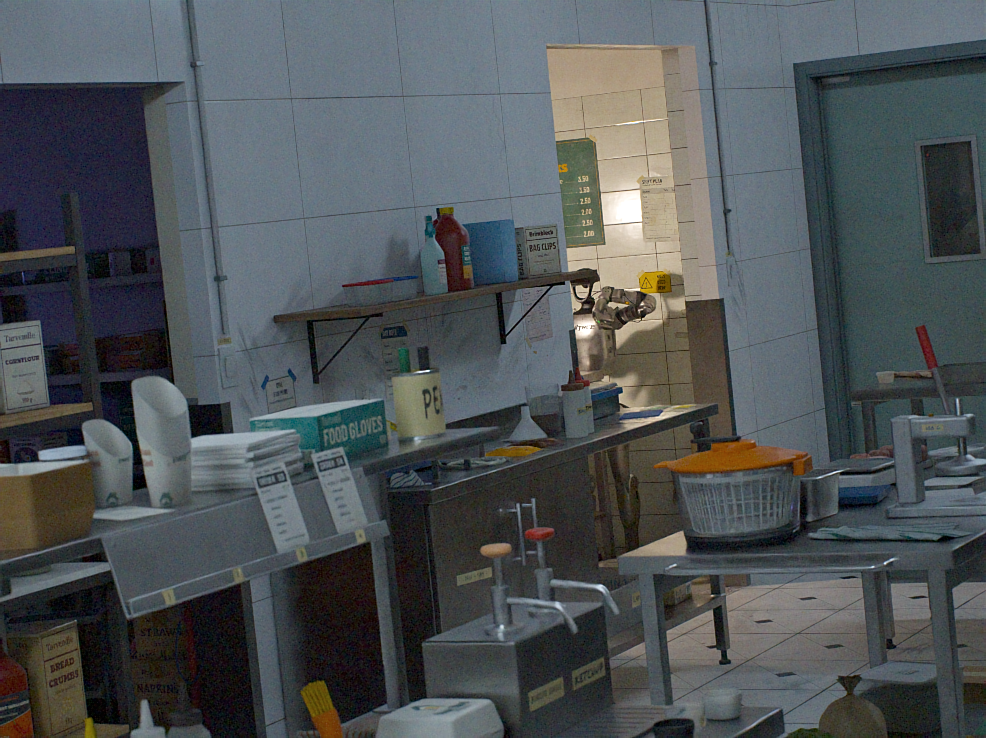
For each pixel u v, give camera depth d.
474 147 8.198
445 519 6.780
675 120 9.903
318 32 7.395
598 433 7.754
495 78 8.353
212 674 6.959
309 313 7.029
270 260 7.102
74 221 5.583
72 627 5.655
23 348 5.532
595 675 3.762
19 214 8.896
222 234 6.900
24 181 8.869
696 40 9.844
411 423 3.790
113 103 8.640
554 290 8.646
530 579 7.191
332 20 7.467
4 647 5.995
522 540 7.073
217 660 6.945
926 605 9.151
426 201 7.901
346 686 6.903
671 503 11.265
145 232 8.635
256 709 6.912
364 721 3.908
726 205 9.979
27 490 2.903
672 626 8.046
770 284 10.376
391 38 7.766
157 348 8.211
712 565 5.152
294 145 7.246
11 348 5.502
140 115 8.590
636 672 8.447
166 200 6.859
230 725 6.948
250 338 6.991
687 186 9.909
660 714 3.708
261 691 6.938
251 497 3.256
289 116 7.231
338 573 6.875
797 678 8.075
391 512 6.768
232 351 6.895
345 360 7.424
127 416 8.283
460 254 7.532
